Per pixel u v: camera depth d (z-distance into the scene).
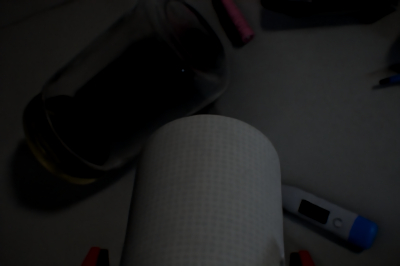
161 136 0.180
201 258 0.142
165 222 0.153
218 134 0.174
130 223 0.165
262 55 0.471
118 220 0.545
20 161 0.614
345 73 0.436
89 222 0.564
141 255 0.149
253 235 0.152
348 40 0.435
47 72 0.595
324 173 0.443
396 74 0.417
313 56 0.449
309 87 0.450
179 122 0.180
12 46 0.623
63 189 0.582
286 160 0.459
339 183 0.437
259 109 0.472
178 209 0.154
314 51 0.448
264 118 0.469
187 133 0.175
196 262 0.142
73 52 0.577
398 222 0.415
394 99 0.417
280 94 0.463
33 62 0.606
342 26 0.437
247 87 0.478
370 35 0.426
